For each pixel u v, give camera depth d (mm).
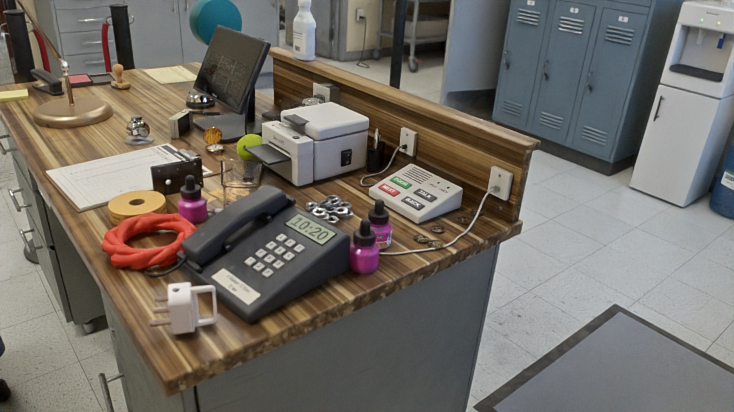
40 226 1580
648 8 2797
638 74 2954
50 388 1578
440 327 1058
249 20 4134
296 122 1127
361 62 5572
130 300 779
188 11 3810
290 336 759
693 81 2696
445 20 5518
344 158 1174
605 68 3066
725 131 2876
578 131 3303
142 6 3599
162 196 1016
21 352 1699
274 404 827
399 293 923
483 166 1071
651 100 3204
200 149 1298
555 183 3122
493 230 1024
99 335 1794
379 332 931
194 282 827
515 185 1022
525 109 3559
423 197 1059
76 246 923
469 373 1227
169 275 839
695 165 2794
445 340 1092
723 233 2689
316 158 1133
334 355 875
